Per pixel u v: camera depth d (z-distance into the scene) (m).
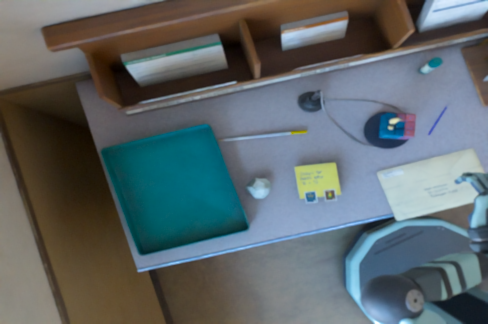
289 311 2.190
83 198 1.643
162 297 2.163
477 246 1.024
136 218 1.263
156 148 1.274
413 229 1.964
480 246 1.019
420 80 1.281
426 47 1.236
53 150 1.531
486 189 1.005
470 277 0.923
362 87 1.281
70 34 0.904
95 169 1.881
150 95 1.255
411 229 1.965
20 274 1.088
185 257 1.258
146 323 1.836
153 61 1.146
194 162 1.270
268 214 1.263
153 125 1.280
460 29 1.257
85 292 1.395
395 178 1.261
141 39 1.059
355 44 1.258
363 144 1.269
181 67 1.202
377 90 1.280
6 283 1.022
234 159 1.273
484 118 1.273
